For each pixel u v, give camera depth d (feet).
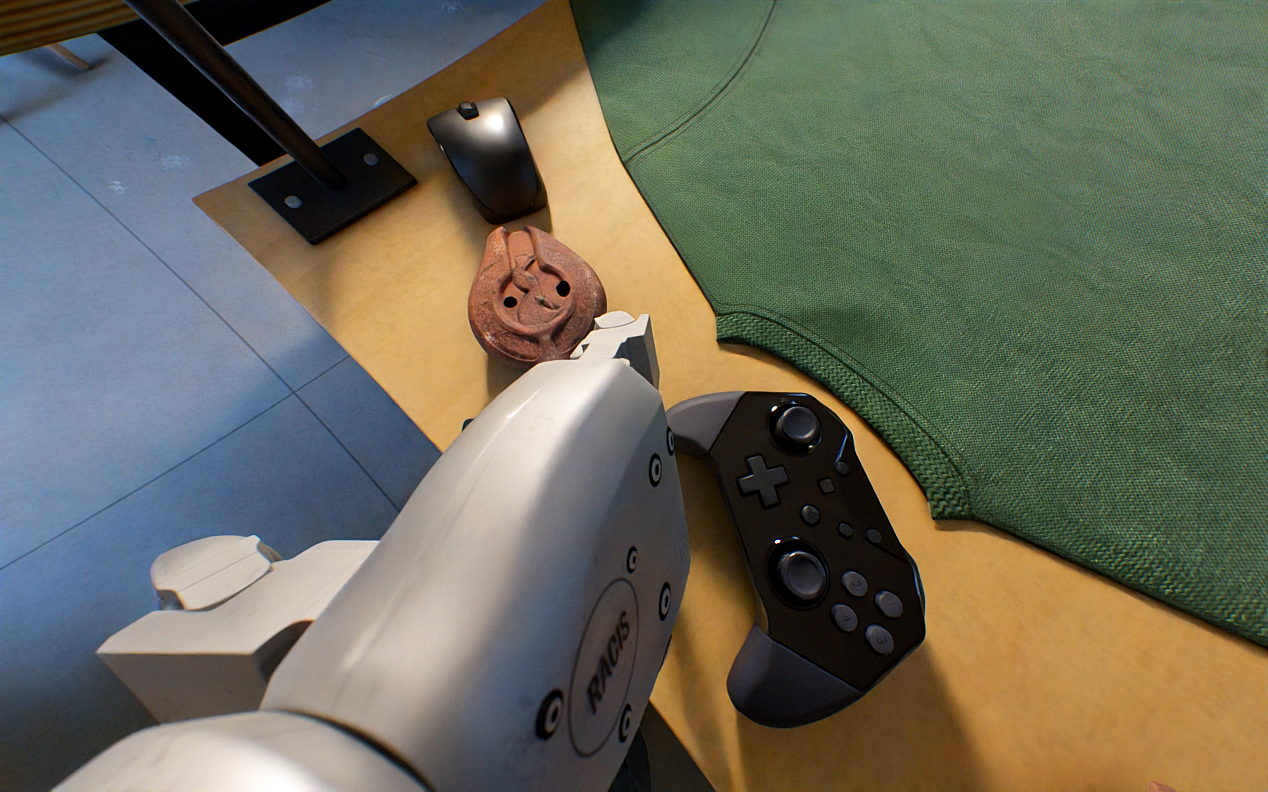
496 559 0.200
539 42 1.141
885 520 0.647
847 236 0.932
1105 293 0.882
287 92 4.683
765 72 1.094
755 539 0.628
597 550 0.238
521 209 0.937
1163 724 0.672
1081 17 1.123
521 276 0.792
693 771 2.803
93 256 3.997
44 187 4.201
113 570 3.202
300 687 0.182
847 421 0.806
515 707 0.186
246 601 0.297
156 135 4.436
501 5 5.211
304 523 3.278
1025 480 0.760
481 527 0.210
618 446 0.279
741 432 0.684
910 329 0.852
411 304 0.883
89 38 4.760
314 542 3.234
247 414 3.553
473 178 0.875
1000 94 1.058
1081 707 0.673
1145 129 1.012
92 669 3.028
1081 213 0.945
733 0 1.174
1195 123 1.012
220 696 0.282
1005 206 0.955
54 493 3.369
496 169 0.872
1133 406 0.806
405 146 1.021
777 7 1.165
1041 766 0.650
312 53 4.867
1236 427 0.796
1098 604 0.715
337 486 3.364
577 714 0.218
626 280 0.909
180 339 3.761
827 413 0.696
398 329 0.863
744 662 0.613
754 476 0.652
